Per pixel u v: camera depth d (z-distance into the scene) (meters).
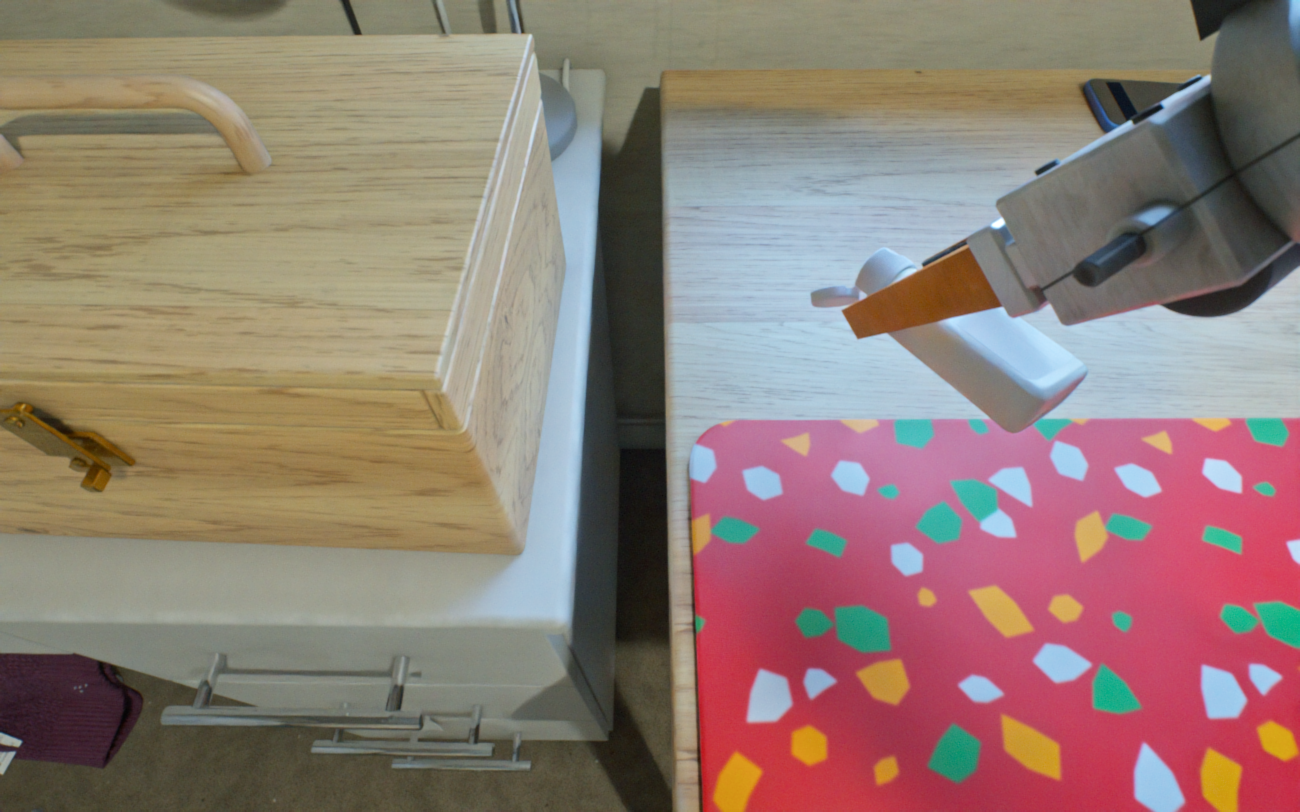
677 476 0.341
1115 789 0.254
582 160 0.509
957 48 0.591
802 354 0.385
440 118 0.273
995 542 0.313
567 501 0.345
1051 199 0.154
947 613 0.294
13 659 0.569
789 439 0.348
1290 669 0.278
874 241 0.439
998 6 0.559
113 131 0.273
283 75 0.296
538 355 0.352
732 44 0.590
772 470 0.337
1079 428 0.349
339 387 0.204
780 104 0.533
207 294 0.217
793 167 0.485
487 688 0.522
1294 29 0.117
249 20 0.570
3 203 0.247
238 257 0.227
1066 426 0.350
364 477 0.257
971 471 0.335
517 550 0.321
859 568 0.307
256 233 0.234
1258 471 0.333
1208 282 0.133
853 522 0.320
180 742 0.932
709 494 0.330
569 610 0.320
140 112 0.281
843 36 0.583
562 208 0.477
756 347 0.388
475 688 0.523
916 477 0.334
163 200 0.246
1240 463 0.335
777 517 0.322
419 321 0.209
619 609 1.037
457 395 0.215
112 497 0.286
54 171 0.258
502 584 0.319
